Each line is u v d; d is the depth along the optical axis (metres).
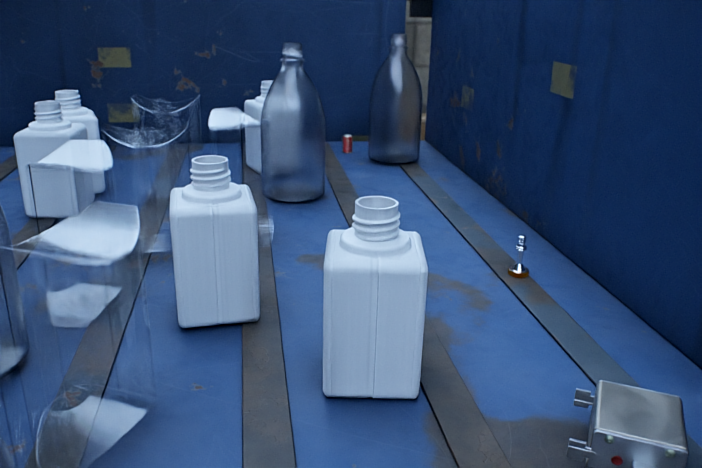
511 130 0.732
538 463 0.341
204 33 0.989
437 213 0.731
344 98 1.058
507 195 0.750
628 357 0.445
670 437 0.313
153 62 0.992
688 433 0.366
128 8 0.959
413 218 0.713
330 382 0.385
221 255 0.448
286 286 0.541
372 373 0.383
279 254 0.607
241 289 0.460
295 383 0.407
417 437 0.360
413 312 0.367
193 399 0.388
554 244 0.637
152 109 1.016
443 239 0.653
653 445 0.309
